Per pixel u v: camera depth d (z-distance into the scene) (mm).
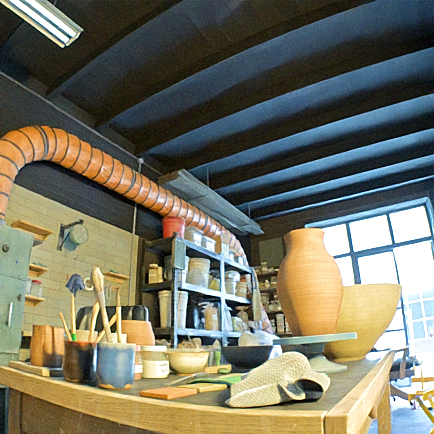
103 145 3244
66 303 2479
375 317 1103
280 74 2726
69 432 561
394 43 2293
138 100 2859
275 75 2739
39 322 2220
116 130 3423
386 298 1114
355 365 922
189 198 4051
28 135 2078
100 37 2279
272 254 5574
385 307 1114
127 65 2584
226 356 1203
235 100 3051
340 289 888
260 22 2216
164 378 820
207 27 2261
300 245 958
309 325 857
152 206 3312
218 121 3125
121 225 3245
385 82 2730
